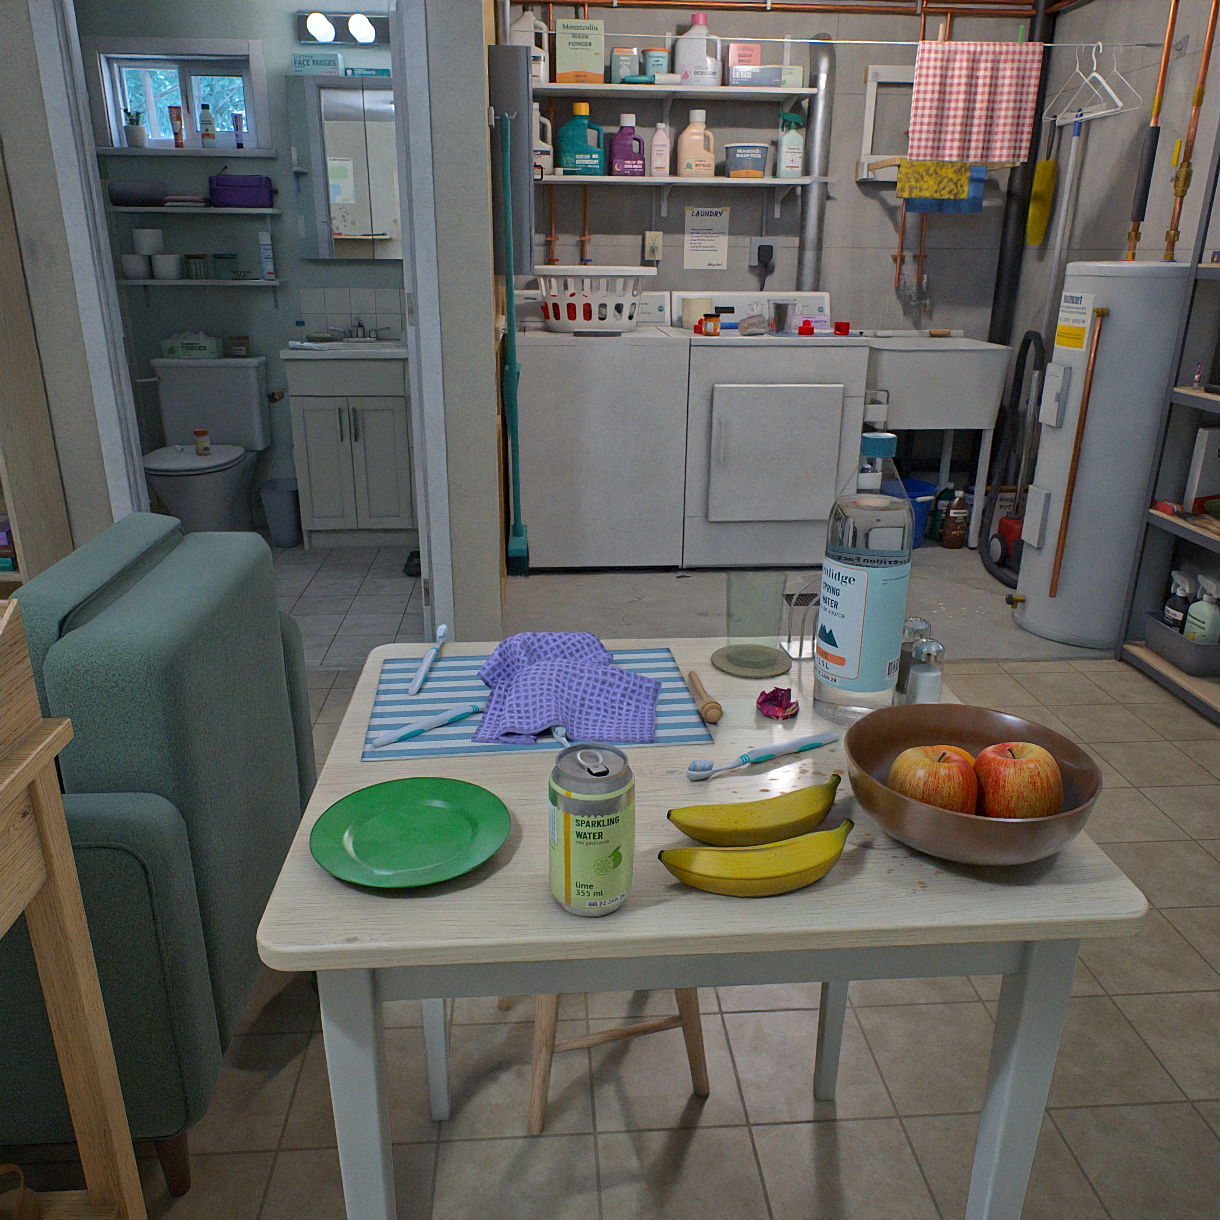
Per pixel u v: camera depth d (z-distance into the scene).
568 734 1.023
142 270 4.090
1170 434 3.007
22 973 1.145
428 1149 1.423
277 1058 1.580
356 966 0.731
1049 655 3.190
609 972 0.811
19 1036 1.174
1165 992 1.738
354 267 4.255
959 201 4.103
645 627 3.397
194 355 4.172
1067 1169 1.401
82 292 2.583
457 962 0.736
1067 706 2.832
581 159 3.967
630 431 3.755
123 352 2.702
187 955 1.212
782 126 4.002
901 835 0.806
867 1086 1.537
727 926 0.751
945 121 3.326
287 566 4.012
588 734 1.035
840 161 4.248
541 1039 1.413
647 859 0.832
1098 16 3.794
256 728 1.534
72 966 0.985
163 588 1.357
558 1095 1.516
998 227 4.387
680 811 0.857
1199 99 2.797
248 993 1.474
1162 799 2.353
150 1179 1.374
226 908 1.369
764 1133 1.454
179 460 3.859
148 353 4.314
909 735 0.950
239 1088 1.523
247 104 4.091
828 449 3.807
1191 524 2.811
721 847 0.799
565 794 0.724
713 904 0.776
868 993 1.730
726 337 3.667
